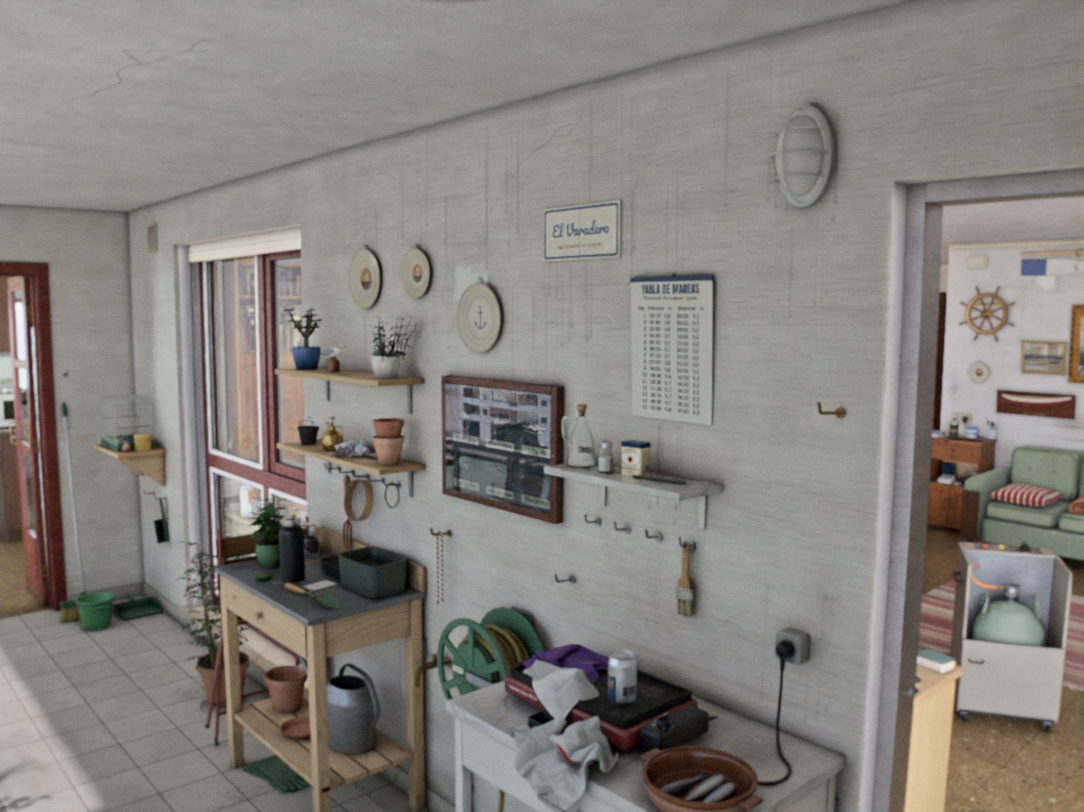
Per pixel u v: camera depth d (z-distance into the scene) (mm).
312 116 2758
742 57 1985
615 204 2304
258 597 3085
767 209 1967
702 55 2067
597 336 2396
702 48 2024
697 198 2111
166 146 3234
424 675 3168
